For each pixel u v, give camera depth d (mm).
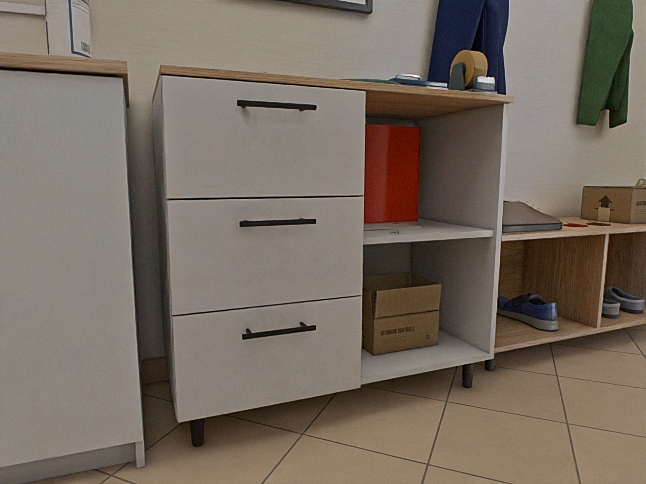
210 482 940
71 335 880
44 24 1173
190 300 956
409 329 1344
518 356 1602
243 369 1022
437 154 1506
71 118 830
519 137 1826
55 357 874
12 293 832
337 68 1495
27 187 818
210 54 1339
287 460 1016
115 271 895
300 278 1045
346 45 1496
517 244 1875
